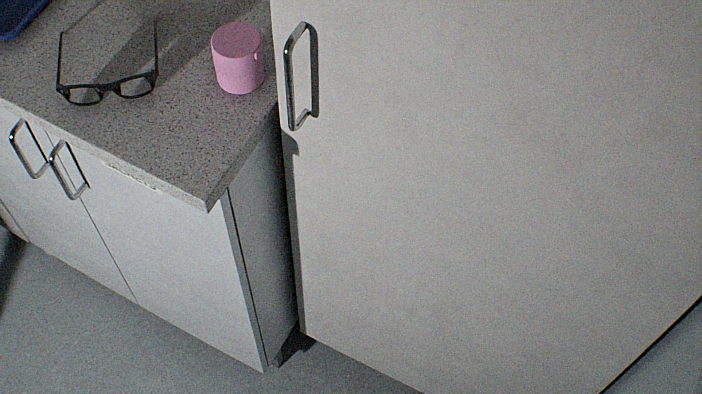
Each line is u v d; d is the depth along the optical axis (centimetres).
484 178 91.4
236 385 176.8
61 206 142.8
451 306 123.9
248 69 101.8
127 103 104.9
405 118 89.6
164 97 105.5
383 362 162.2
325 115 97.3
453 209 100.3
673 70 64.0
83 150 104.4
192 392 175.7
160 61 108.6
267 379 177.7
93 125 103.0
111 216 131.5
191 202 99.6
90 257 162.5
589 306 102.9
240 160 102.4
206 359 179.7
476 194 94.9
